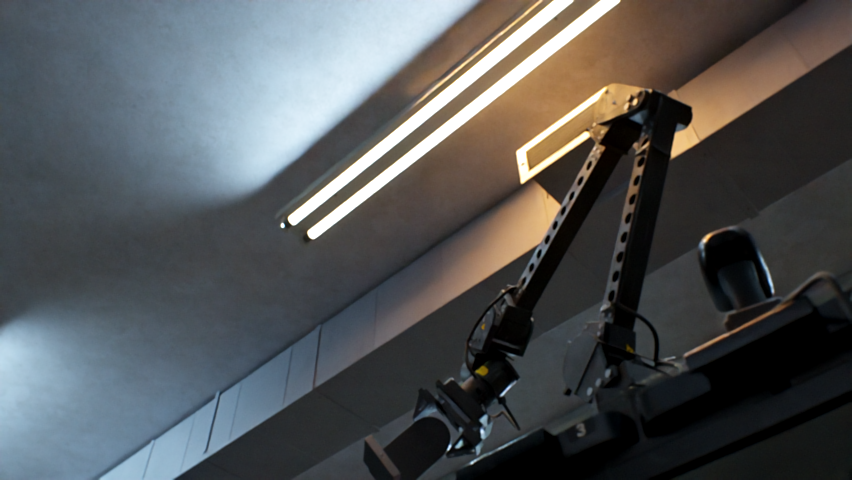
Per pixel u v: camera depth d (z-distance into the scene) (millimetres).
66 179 2340
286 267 2603
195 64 2086
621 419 700
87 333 2811
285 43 2048
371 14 1996
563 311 2322
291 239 2517
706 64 2110
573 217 1177
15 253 2541
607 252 2159
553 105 2188
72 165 2306
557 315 2333
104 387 3026
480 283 2236
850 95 1828
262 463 2854
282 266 2599
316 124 2219
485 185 2378
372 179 2300
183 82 2123
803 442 578
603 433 691
